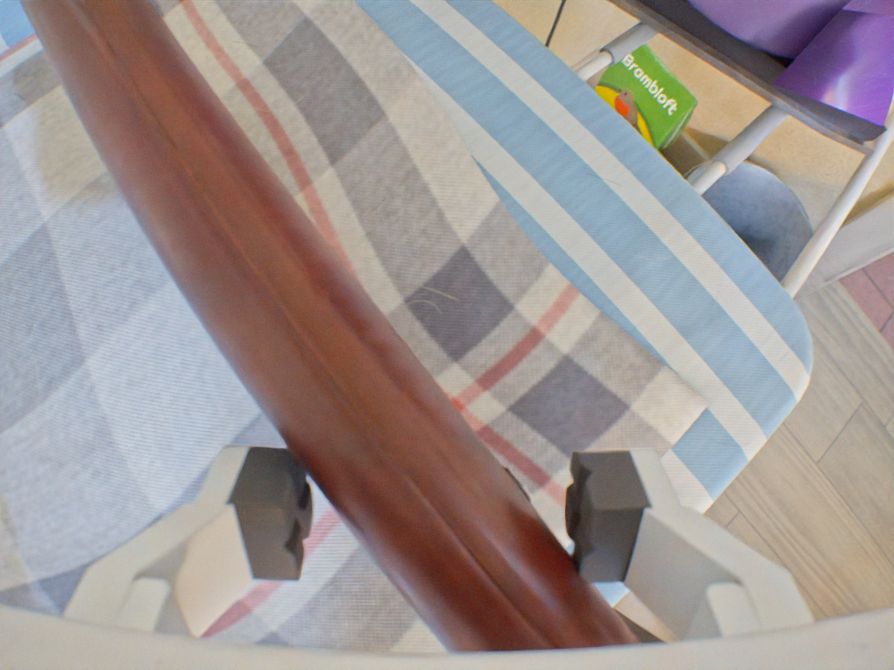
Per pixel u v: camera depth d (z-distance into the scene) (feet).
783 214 3.200
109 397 0.597
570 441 0.619
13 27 0.694
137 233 0.637
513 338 0.637
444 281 0.646
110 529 0.570
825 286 3.833
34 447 0.580
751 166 3.101
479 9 0.731
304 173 0.664
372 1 0.724
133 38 0.337
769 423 0.644
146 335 0.614
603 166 0.692
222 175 0.323
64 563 0.555
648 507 0.295
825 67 0.653
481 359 0.632
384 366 0.316
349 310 0.326
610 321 0.648
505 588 0.283
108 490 0.578
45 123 0.660
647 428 0.626
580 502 0.335
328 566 0.579
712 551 0.262
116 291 0.621
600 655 0.190
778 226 3.270
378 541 0.298
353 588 0.576
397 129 0.680
